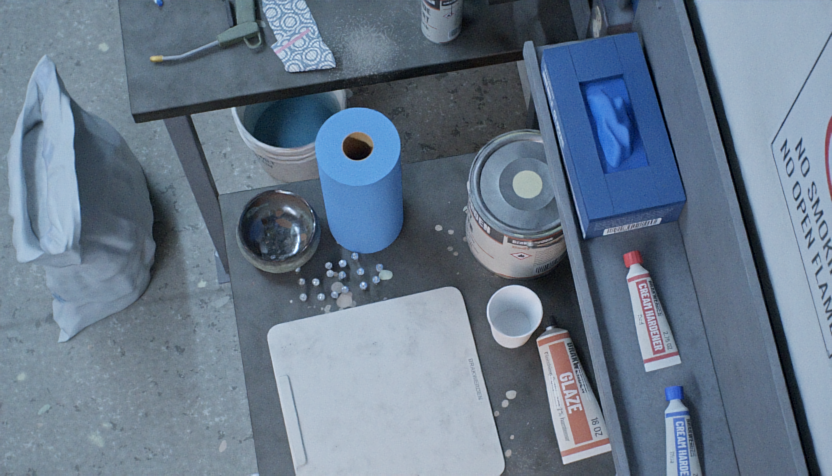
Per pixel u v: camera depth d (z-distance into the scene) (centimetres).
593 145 185.4
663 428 180.9
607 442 215.7
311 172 321.4
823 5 132.1
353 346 220.7
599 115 186.4
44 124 282.5
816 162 140.7
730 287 169.5
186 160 259.6
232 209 228.6
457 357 220.1
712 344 182.7
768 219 160.9
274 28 238.6
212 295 318.3
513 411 217.8
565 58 189.5
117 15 341.2
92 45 338.6
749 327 164.1
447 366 219.6
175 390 311.3
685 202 184.5
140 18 239.9
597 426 215.8
